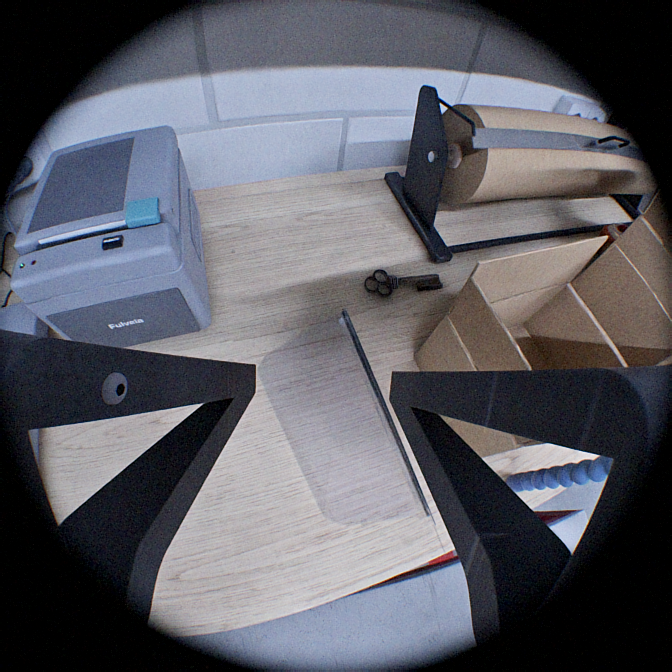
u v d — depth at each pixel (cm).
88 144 35.3
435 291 49.4
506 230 59.1
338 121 57.3
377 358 42.5
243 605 27.2
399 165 70.6
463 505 5.5
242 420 36.7
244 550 29.9
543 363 43.6
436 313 47.3
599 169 48.4
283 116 53.5
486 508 5.4
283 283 47.5
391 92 54.8
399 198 58.3
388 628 35.7
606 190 55.1
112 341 36.5
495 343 25.6
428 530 32.4
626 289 31.1
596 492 117.9
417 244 54.4
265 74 46.2
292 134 56.9
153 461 6.0
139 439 34.3
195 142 52.3
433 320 46.6
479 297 25.8
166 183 32.1
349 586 29.1
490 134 40.0
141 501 5.1
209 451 6.9
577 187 51.2
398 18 43.4
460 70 53.9
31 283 25.7
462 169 46.8
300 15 39.9
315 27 42.0
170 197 31.5
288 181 60.1
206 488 32.6
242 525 31.1
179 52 39.3
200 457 6.5
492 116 40.9
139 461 5.9
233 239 51.1
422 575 39.5
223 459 34.3
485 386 5.1
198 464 6.4
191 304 36.1
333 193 59.4
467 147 44.5
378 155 66.6
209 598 27.2
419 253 53.4
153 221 29.2
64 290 28.0
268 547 30.3
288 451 35.5
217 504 31.9
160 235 29.1
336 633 35.0
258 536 30.7
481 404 5.2
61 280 26.9
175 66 40.8
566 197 68.7
